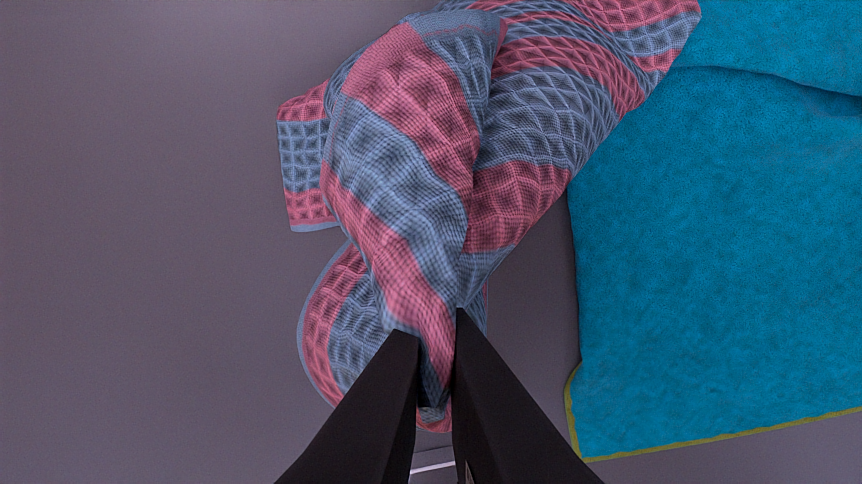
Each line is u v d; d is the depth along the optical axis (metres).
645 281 0.348
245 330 0.364
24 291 0.356
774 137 0.304
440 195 0.106
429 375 0.094
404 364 0.088
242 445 0.393
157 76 0.313
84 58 0.310
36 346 0.369
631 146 0.321
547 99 0.162
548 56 0.183
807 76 0.289
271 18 0.302
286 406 0.382
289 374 0.374
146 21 0.303
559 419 0.384
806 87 0.307
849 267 0.344
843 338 0.359
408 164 0.109
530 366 0.370
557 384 0.375
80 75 0.313
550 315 0.358
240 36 0.305
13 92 0.316
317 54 0.308
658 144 0.320
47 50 0.309
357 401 0.080
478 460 0.080
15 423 0.389
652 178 0.327
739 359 0.365
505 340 0.364
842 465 0.394
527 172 0.136
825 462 0.393
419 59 0.124
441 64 0.125
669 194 0.330
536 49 0.186
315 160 0.309
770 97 0.302
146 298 0.357
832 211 0.332
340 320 0.156
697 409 0.378
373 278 0.102
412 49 0.125
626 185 0.328
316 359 0.167
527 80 0.167
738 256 0.342
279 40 0.306
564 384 0.375
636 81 0.233
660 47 0.258
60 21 0.304
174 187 0.333
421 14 0.258
